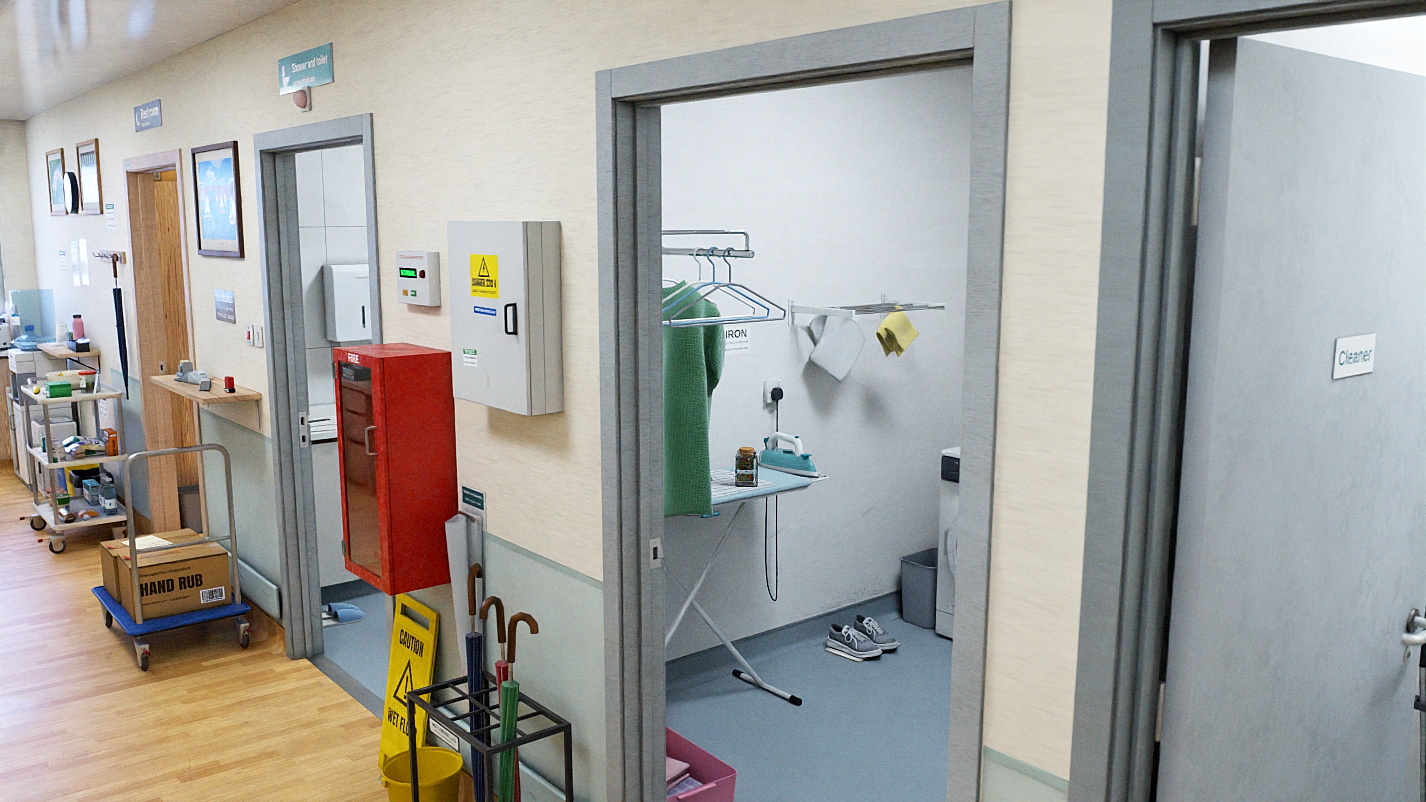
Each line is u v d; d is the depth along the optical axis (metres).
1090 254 1.696
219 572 4.900
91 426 7.604
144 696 4.392
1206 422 1.713
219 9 4.107
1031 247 1.774
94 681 4.530
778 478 4.245
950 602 4.957
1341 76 1.822
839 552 5.037
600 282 2.684
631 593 2.787
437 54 3.220
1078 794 1.797
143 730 4.096
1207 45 1.852
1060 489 1.780
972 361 1.871
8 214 8.526
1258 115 1.675
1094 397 1.703
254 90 4.426
